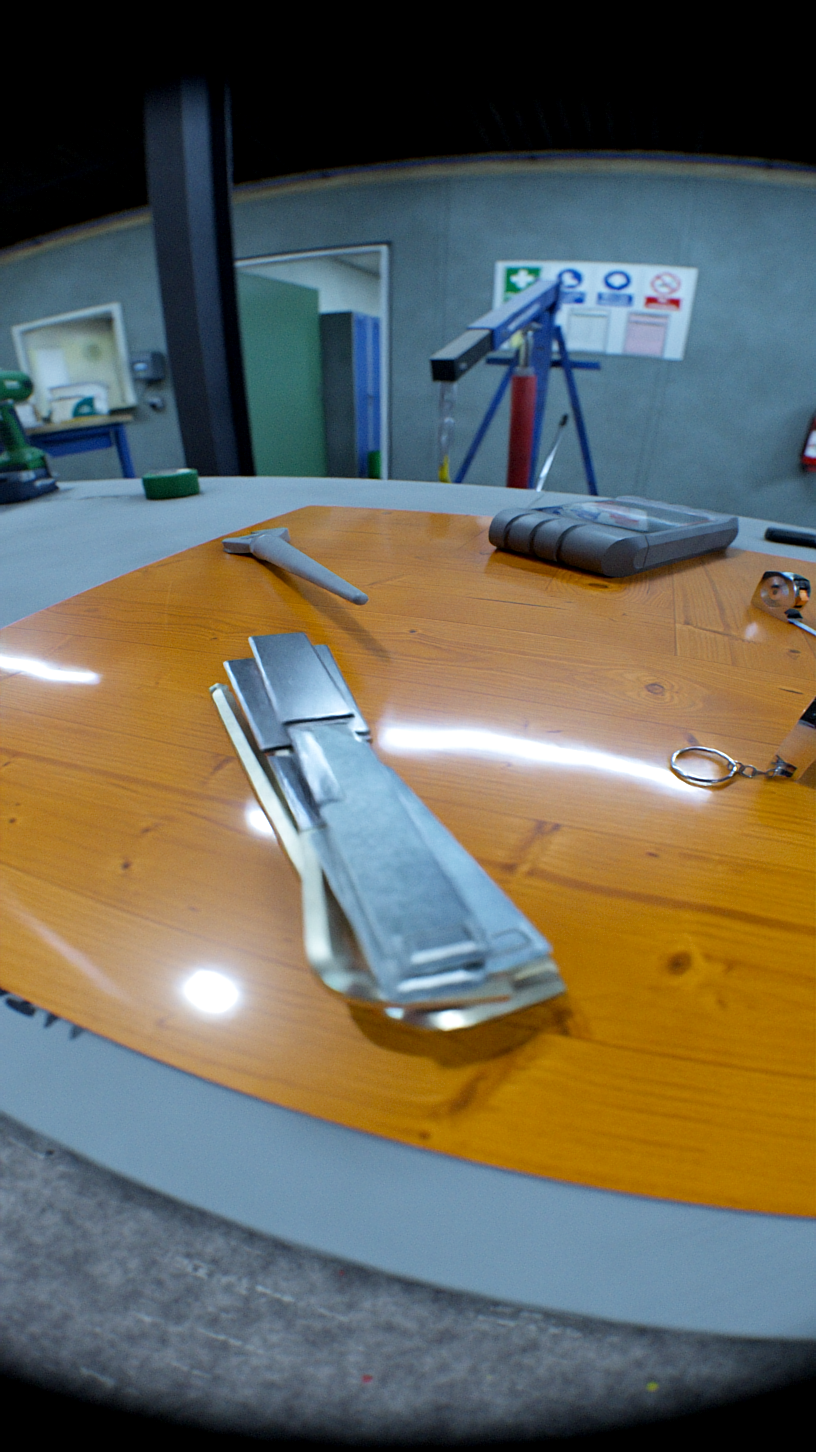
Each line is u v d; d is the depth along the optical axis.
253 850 0.170
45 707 0.238
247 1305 0.441
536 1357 0.387
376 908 0.118
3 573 0.421
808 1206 0.080
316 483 0.740
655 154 1.577
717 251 1.910
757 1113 0.100
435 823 0.156
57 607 0.342
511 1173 0.094
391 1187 0.091
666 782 0.199
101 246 2.541
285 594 0.351
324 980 0.109
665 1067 0.112
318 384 3.921
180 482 0.660
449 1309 0.446
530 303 1.323
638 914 0.151
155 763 0.205
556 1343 0.401
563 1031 0.121
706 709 0.242
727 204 1.699
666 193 1.740
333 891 0.132
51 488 0.800
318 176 2.012
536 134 2.343
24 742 0.215
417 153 2.703
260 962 0.137
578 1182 0.090
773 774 0.201
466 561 0.413
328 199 2.131
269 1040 0.119
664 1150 0.095
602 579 0.387
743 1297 0.066
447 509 0.583
